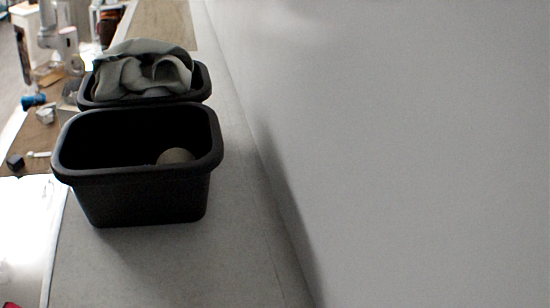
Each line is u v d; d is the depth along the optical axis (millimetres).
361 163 296
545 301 116
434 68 193
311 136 406
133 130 557
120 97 596
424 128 209
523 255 133
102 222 489
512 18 130
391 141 248
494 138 152
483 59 153
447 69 182
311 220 427
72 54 1795
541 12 112
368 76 271
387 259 261
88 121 528
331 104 345
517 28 128
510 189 143
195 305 420
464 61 167
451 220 188
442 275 195
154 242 495
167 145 583
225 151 681
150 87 587
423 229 215
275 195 588
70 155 479
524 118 132
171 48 608
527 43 124
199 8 1496
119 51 586
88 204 459
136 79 579
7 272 778
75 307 390
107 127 544
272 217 554
